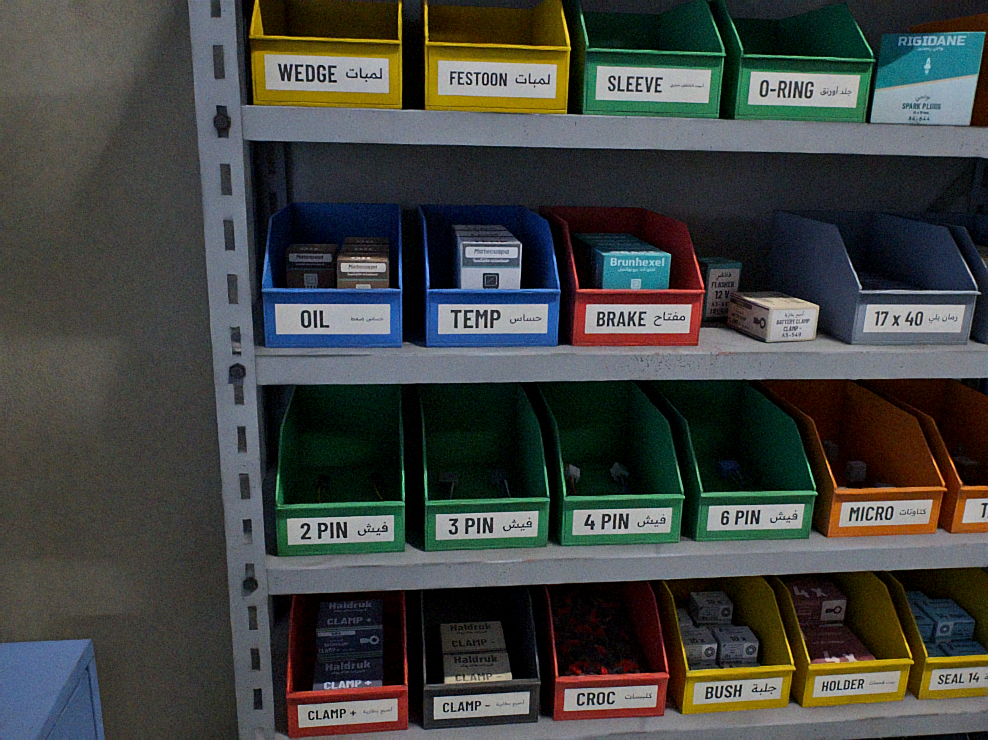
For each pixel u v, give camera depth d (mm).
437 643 1139
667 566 932
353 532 904
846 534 978
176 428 1134
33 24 981
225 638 1229
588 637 1111
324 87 777
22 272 1056
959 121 881
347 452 1124
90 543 1165
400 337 851
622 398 1148
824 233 971
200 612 1213
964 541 977
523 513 921
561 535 936
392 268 1063
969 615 1147
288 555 902
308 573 883
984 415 1124
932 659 1041
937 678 1052
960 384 1171
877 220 1102
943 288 965
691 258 903
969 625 1136
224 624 1223
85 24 988
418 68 1045
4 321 1070
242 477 1164
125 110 1018
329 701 958
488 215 1059
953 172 1164
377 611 1068
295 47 766
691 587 1245
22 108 1005
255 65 766
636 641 1113
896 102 902
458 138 779
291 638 980
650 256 877
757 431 1110
